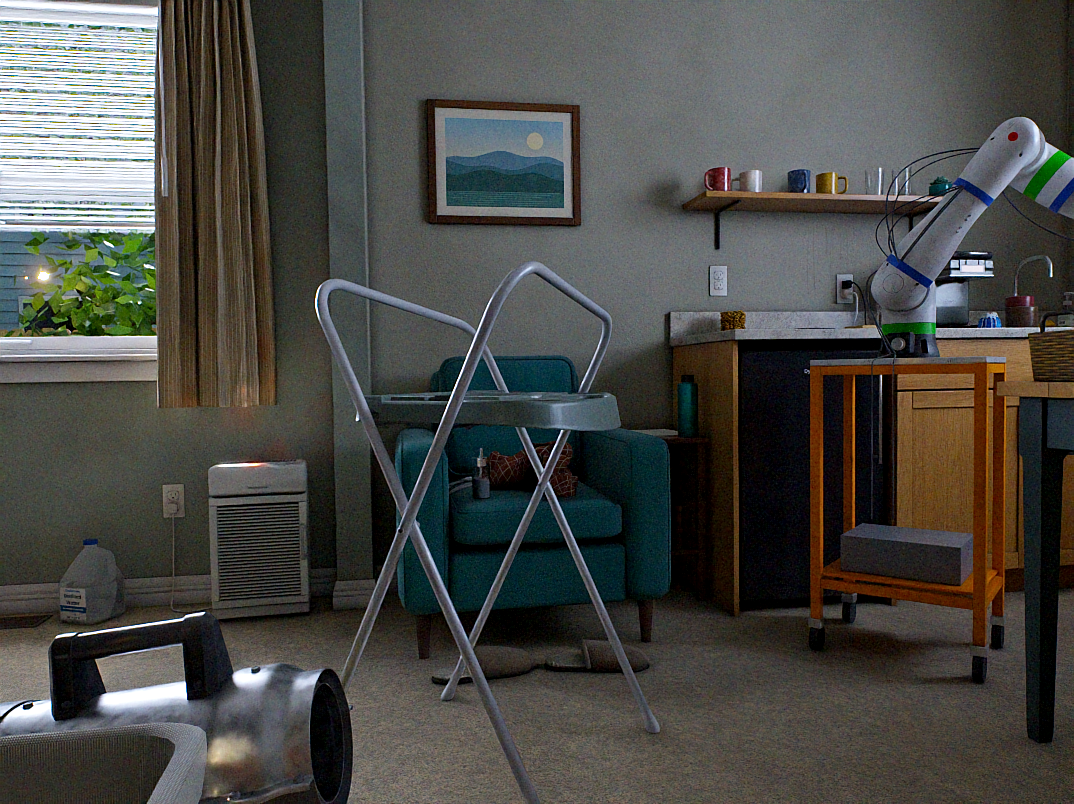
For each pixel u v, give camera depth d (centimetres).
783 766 160.4
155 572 282.7
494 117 295.5
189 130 267.3
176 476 282.7
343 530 273.5
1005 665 212.9
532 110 297.1
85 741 50.3
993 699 191.2
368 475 274.3
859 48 320.4
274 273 285.7
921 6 324.3
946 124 328.1
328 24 266.6
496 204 296.8
